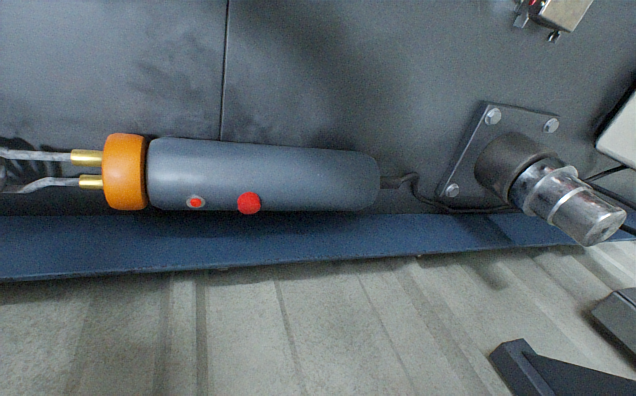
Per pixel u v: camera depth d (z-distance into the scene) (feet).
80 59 0.710
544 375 0.866
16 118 0.739
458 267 1.397
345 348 0.963
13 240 0.805
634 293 1.196
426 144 1.169
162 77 0.780
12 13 0.633
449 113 1.116
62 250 0.815
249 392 0.801
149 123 0.834
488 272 1.441
